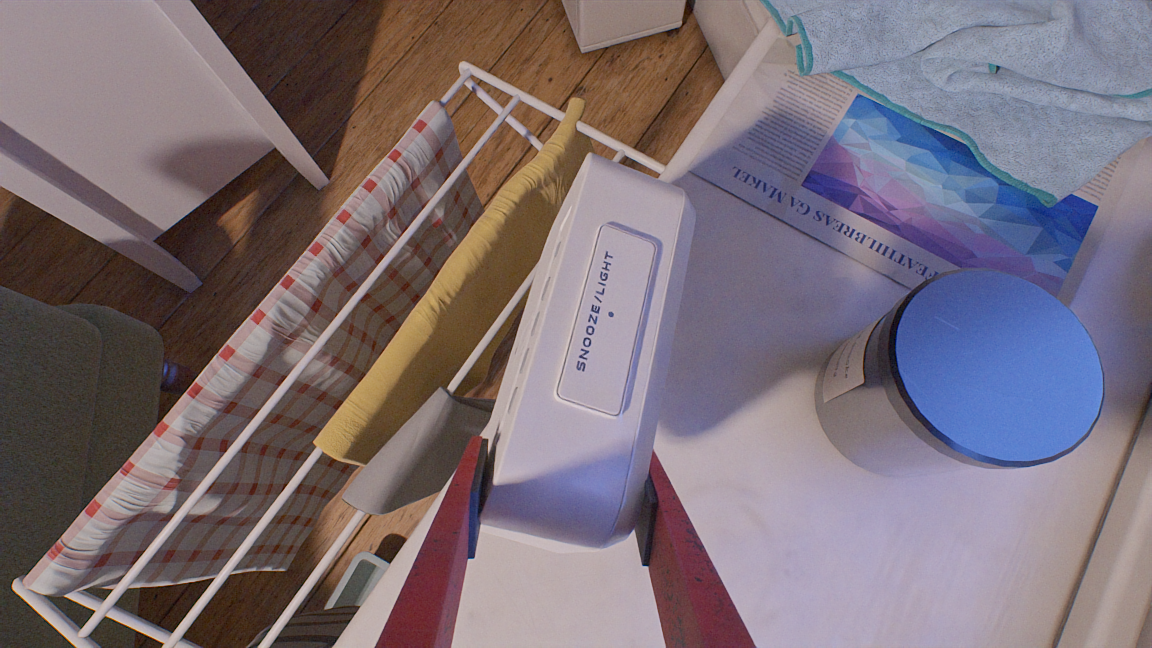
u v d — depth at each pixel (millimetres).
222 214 1110
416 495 434
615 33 1158
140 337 765
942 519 288
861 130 353
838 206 339
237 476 493
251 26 1241
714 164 349
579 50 1202
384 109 1172
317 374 521
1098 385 217
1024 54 330
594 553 288
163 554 470
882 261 328
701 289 327
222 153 946
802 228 335
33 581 384
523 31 1221
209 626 899
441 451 439
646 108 1157
